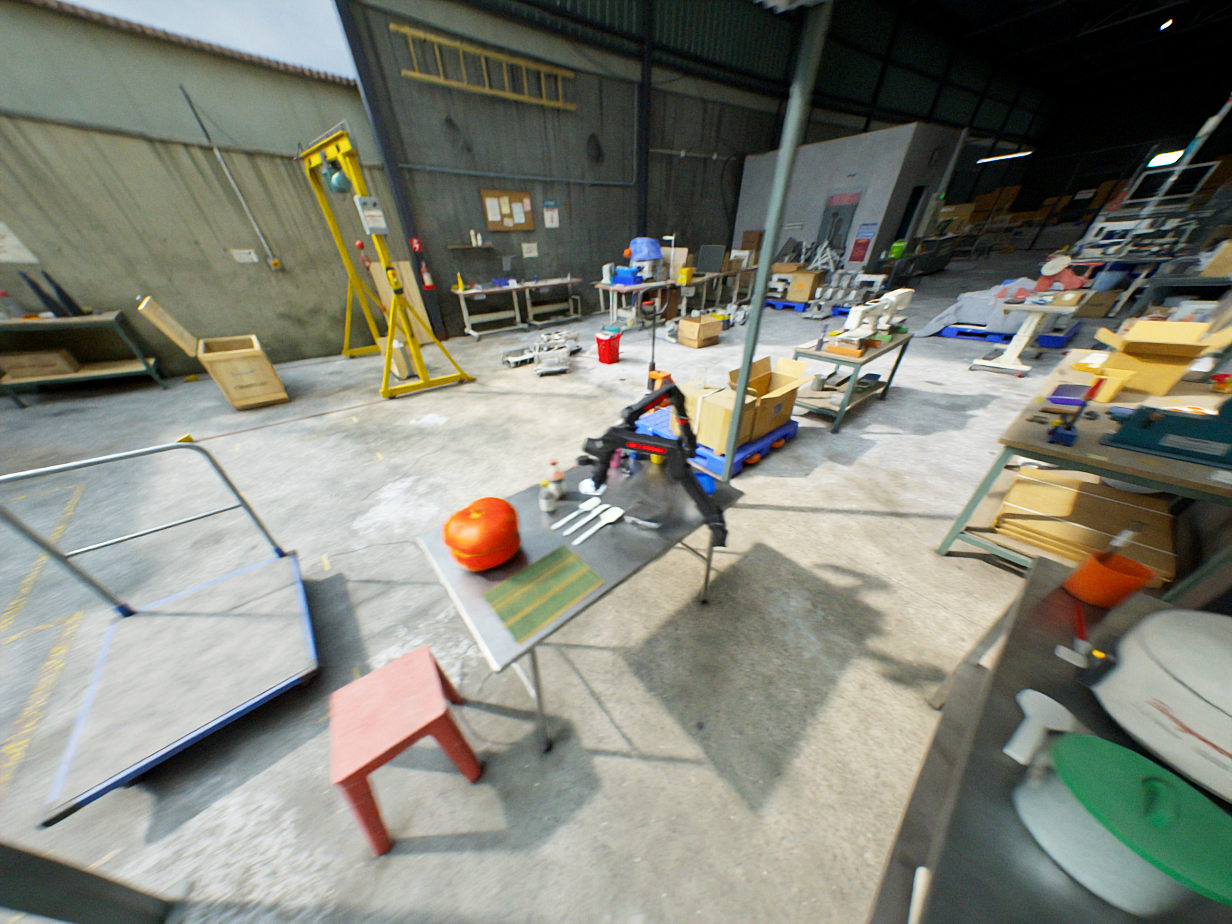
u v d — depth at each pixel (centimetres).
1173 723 75.3
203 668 163.7
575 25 636.6
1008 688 90.0
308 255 542.9
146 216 458.5
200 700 153.4
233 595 193.4
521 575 128.5
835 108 1144.1
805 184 904.9
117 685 160.6
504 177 657.2
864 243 858.9
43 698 178.4
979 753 79.7
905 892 99.7
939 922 62.6
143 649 172.4
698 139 885.5
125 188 445.6
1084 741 67.7
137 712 151.7
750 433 317.6
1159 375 223.3
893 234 893.4
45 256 435.1
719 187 983.1
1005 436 193.4
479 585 125.8
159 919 122.0
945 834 70.1
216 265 498.6
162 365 504.2
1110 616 105.9
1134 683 79.5
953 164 942.8
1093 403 221.2
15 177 413.2
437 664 142.9
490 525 121.2
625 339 673.7
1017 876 66.9
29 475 155.8
